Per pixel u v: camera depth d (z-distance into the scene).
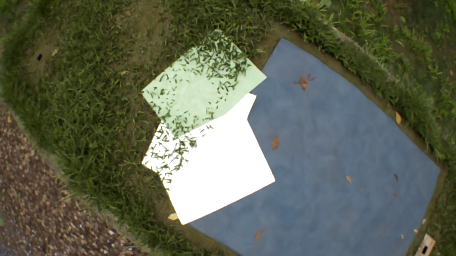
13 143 0.905
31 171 0.888
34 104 0.553
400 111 0.540
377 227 0.514
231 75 0.551
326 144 0.546
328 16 0.981
